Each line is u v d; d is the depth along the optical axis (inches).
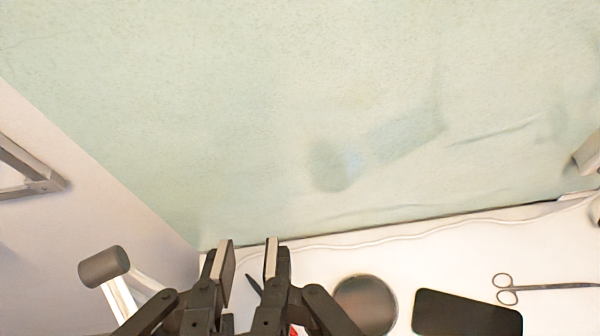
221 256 9.29
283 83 13.76
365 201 23.70
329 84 14.06
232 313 26.38
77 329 52.18
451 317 24.17
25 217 21.45
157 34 11.38
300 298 8.11
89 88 13.01
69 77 12.49
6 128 14.74
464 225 26.76
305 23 11.58
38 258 27.22
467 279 25.30
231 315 26.26
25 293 34.54
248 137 16.46
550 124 18.05
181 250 28.81
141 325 7.64
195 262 31.71
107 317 47.30
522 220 25.64
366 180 21.19
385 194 23.09
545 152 20.46
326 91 14.38
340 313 7.42
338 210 24.51
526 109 16.76
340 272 26.69
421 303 24.78
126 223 23.54
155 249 28.05
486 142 18.90
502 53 13.57
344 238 27.63
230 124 15.54
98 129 14.96
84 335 56.89
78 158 16.98
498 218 26.62
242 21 11.29
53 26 10.79
